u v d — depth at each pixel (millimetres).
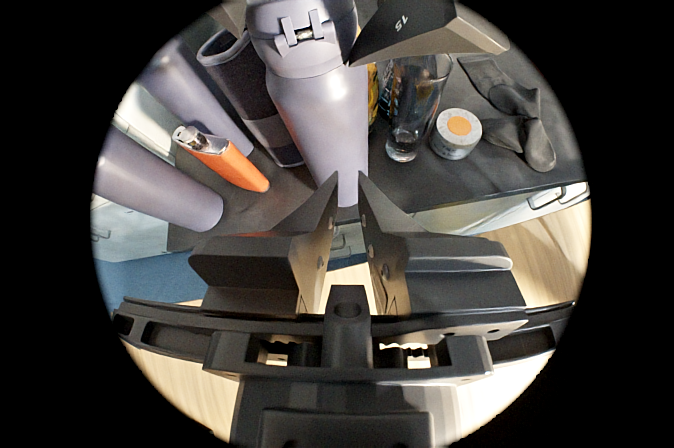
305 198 338
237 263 54
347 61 123
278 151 312
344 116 152
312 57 108
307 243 69
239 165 268
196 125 275
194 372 258
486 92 350
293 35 94
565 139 312
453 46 71
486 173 313
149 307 67
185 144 245
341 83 130
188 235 346
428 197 314
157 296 1167
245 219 340
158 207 242
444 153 315
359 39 108
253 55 175
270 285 62
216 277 60
